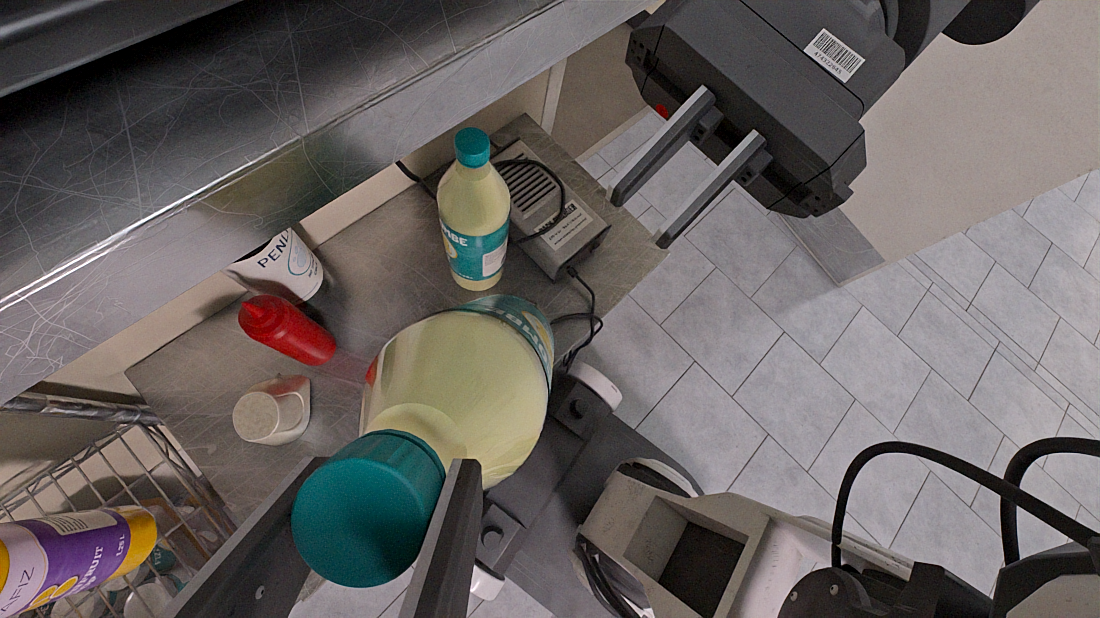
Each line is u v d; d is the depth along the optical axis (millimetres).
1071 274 1830
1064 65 885
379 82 162
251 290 527
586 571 568
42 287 124
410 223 726
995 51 956
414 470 111
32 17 110
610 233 787
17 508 637
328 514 106
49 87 140
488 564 938
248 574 92
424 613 83
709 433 1336
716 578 452
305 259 545
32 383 145
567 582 990
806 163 183
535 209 696
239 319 474
